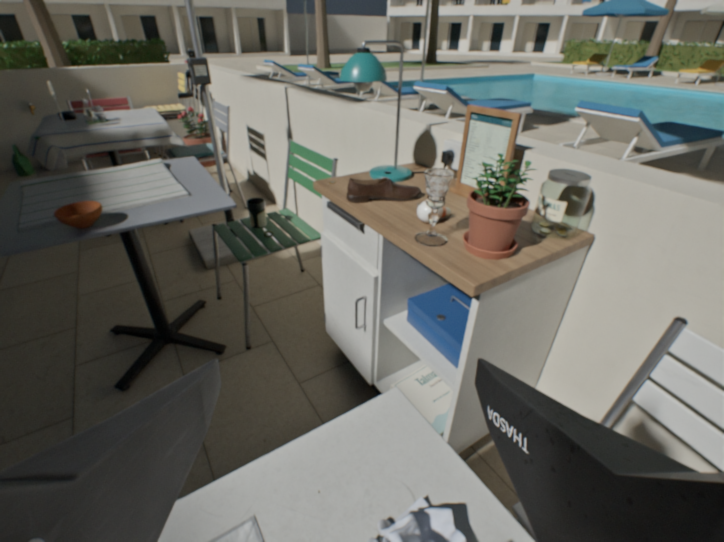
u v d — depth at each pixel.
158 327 1.650
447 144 1.248
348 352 1.470
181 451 0.097
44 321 1.853
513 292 0.853
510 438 0.101
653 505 0.059
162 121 2.398
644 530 0.061
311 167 1.696
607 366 1.022
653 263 0.855
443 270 0.813
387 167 1.310
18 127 3.864
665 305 0.858
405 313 1.247
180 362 1.629
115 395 1.475
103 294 2.051
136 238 1.437
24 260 2.357
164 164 1.576
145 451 0.083
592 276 0.989
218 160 2.230
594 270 0.980
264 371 1.589
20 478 0.065
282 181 2.854
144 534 0.084
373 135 1.665
